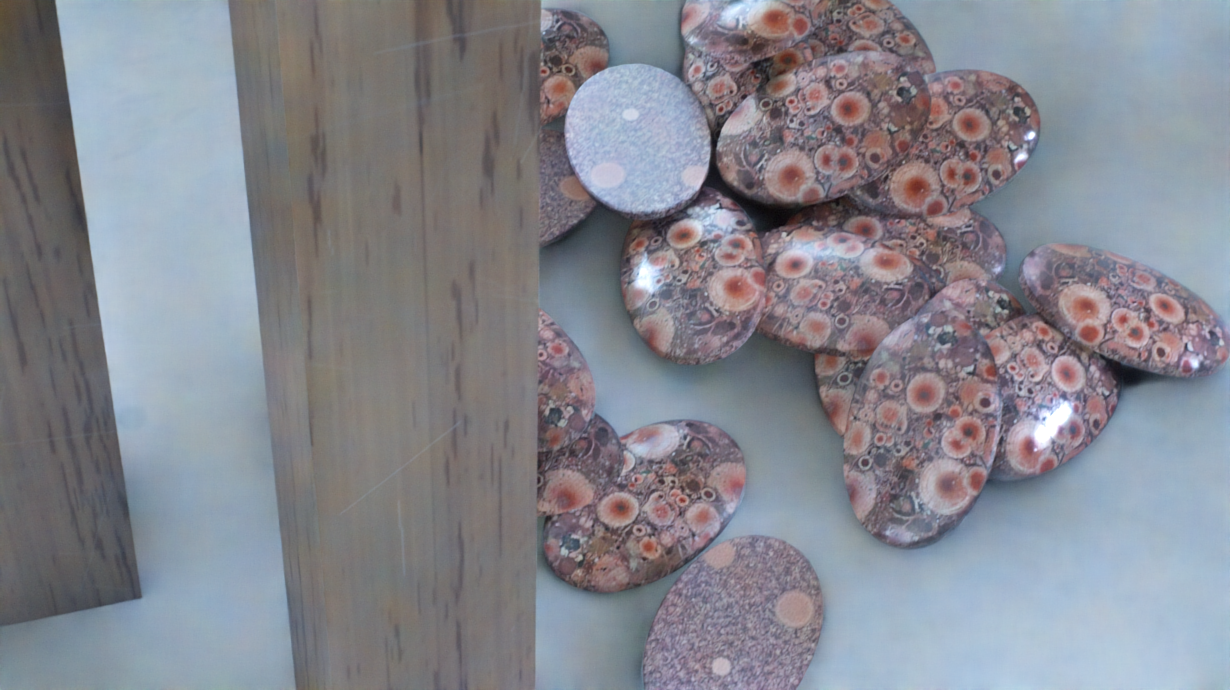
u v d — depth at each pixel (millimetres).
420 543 503
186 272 647
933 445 607
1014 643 600
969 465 606
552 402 610
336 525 493
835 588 607
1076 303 628
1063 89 681
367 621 515
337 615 511
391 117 426
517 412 485
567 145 660
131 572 595
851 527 615
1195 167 669
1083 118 676
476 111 430
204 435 624
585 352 638
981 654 599
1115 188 665
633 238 649
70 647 596
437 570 510
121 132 668
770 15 660
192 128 669
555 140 664
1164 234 658
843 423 625
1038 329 626
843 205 655
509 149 438
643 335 635
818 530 614
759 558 602
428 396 475
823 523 615
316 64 414
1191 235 658
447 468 490
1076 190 664
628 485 613
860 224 651
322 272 446
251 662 595
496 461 493
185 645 597
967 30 690
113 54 681
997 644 600
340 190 434
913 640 600
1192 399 634
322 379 464
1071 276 632
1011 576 609
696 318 631
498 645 533
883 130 648
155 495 616
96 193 659
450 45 419
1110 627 603
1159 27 692
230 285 646
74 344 536
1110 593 607
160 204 657
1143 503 619
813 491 620
